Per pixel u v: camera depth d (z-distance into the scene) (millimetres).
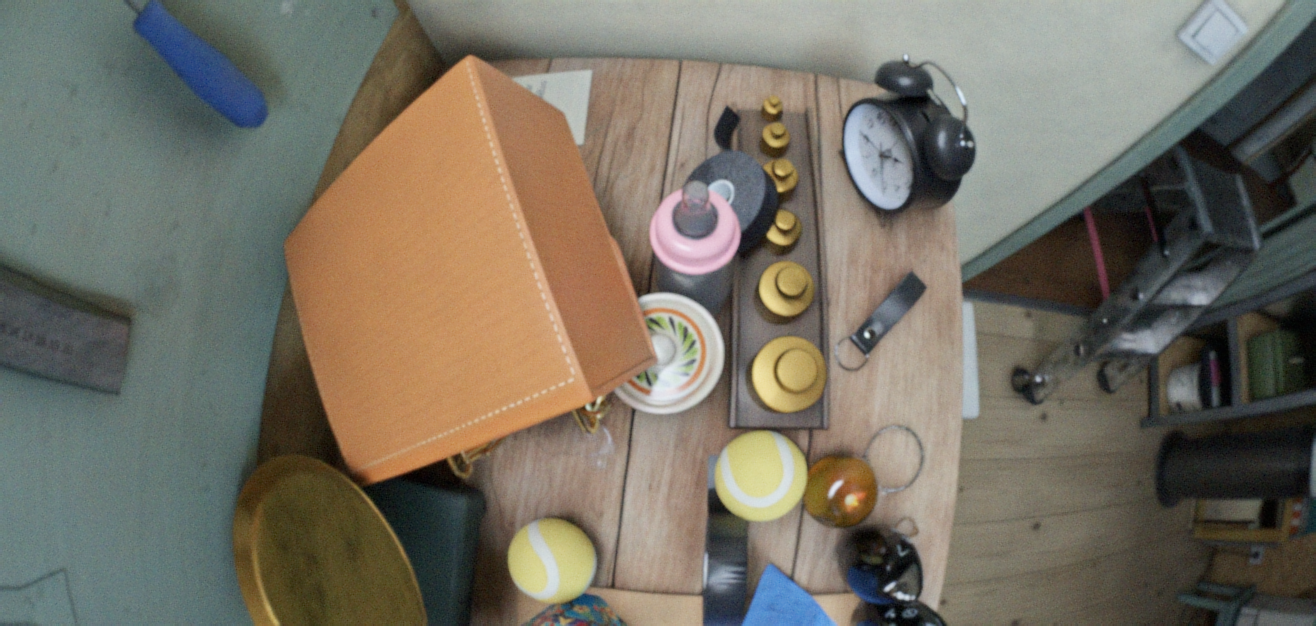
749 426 357
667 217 255
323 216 243
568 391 192
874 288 391
